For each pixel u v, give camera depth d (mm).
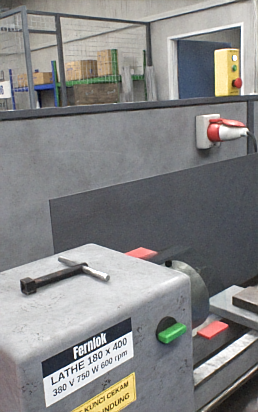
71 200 919
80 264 645
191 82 5176
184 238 1189
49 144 1142
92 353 508
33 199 1129
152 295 572
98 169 1263
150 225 1092
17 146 1081
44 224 1160
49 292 588
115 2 5446
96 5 5716
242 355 840
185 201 1174
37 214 1142
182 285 609
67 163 1187
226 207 1307
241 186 1349
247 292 968
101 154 1264
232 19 4289
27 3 6903
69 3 6123
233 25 4293
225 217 1310
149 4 5042
